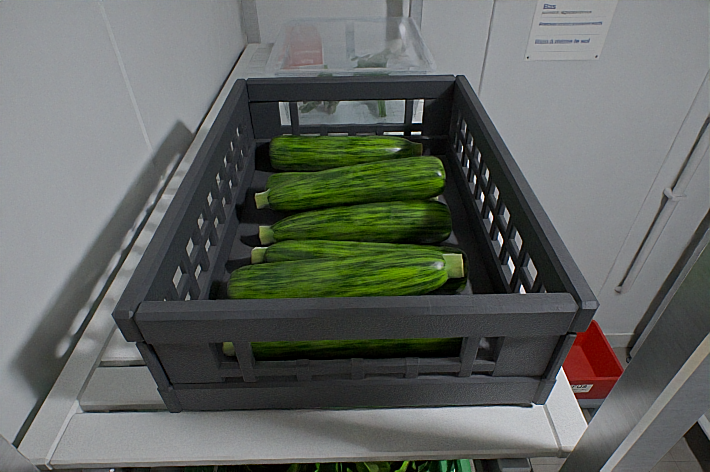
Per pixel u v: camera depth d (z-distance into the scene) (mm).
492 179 441
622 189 1551
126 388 368
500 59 1258
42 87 390
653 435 240
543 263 318
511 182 381
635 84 1312
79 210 439
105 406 360
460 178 555
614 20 1198
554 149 1445
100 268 473
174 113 681
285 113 789
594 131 1407
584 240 1699
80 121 443
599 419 274
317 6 1162
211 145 434
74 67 436
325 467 662
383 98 584
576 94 1328
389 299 274
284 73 944
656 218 1637
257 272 387
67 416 349
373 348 349
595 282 1848
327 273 371
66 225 419
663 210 1570
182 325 271
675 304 207
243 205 544
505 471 330
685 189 1502
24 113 368
